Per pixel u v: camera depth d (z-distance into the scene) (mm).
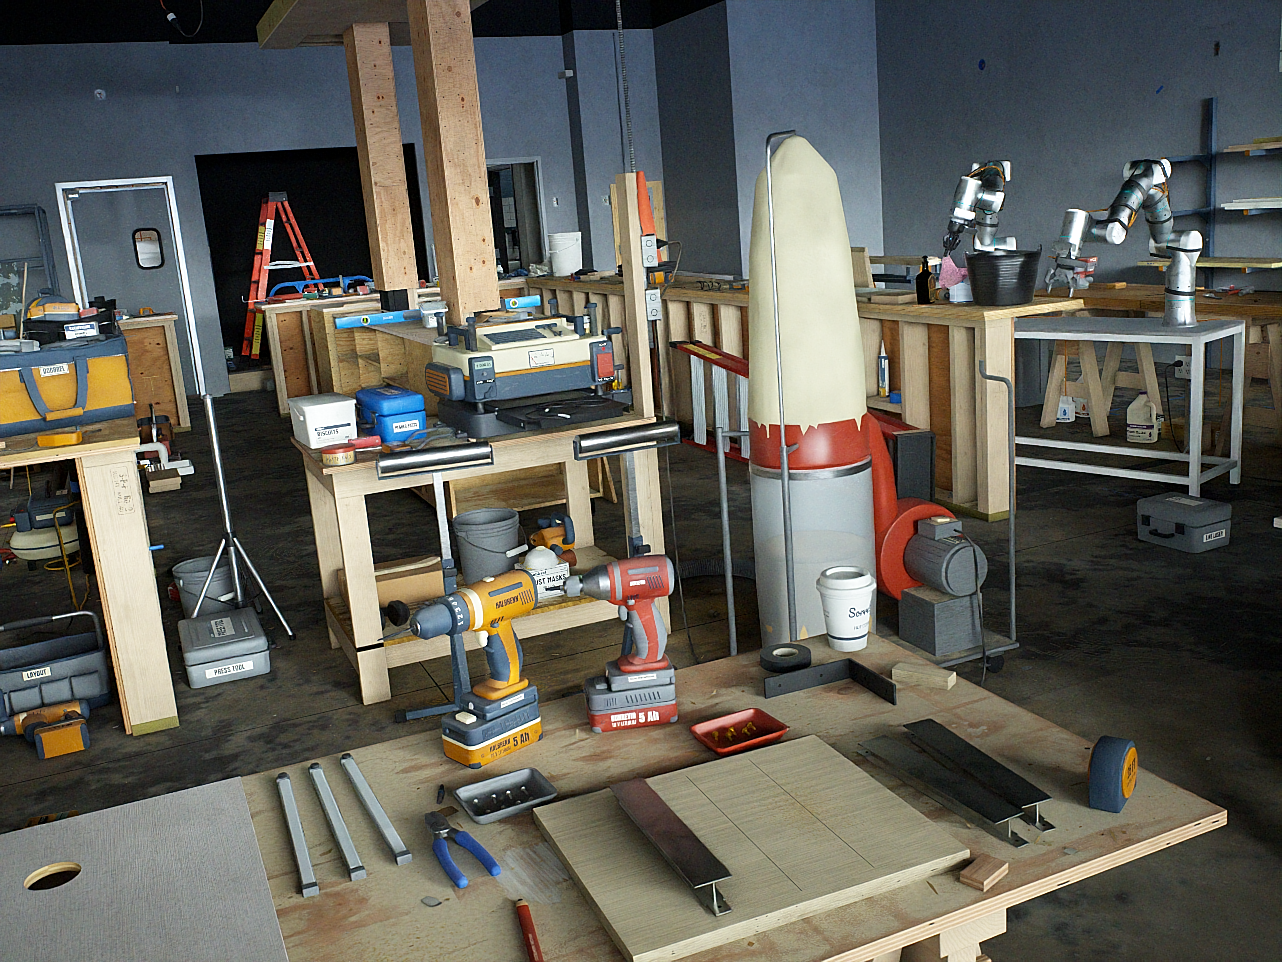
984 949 2402
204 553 5921
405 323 6687
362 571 3805
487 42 12421
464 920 1285
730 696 1810
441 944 1246
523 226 14253
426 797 1568
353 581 3798
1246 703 3391
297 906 1337
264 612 4920
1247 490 5559
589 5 12439
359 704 3893
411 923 1287
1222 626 3965
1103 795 1393
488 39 12420
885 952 1202
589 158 12723
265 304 9967
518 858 1401
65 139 10840
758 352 3382
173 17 6749
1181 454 5776
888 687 1739
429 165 6272
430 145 6191
